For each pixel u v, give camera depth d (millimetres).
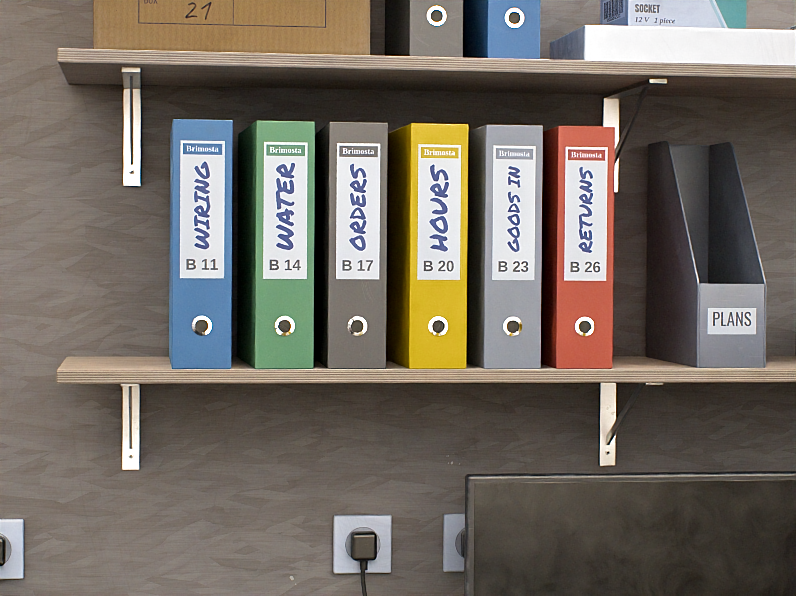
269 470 2613
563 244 2371
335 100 2611
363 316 2336
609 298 2379
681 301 2489
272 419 2611
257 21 2321
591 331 2377
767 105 2700
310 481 2621
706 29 2429
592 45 2408
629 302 2679
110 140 2569
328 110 2610
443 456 2647
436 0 2358
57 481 2571
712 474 2512
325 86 2569
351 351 2335
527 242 2363
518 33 2374
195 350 2308
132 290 2579
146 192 2578
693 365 2434
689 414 2696
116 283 2575
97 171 2567
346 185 2328
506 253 2359
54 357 2566
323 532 2626
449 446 2648
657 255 2607
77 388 2572
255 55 2304
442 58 2337
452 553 2643
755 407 2710
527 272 2364
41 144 2556
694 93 2634
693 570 2510
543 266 2467
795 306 2715
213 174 2304
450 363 2354
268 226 2315
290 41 2327
